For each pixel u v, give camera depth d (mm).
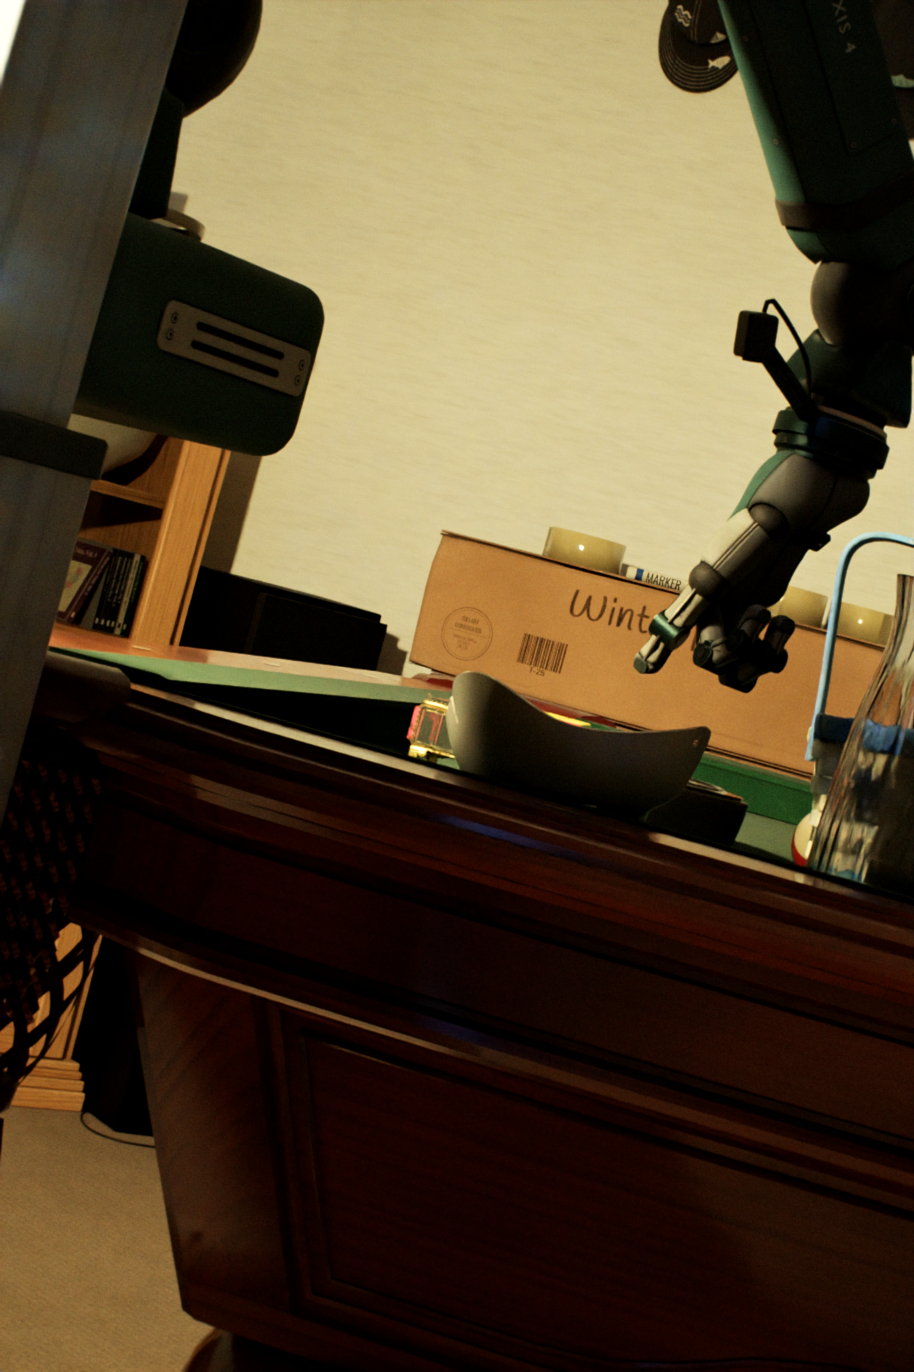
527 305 4108
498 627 3677
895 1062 1242
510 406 4109
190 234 1222
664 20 4054
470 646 3687
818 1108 1250
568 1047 1283
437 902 1299
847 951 1220
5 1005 1374
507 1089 1466
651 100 4072
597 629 3641
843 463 1476
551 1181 1473
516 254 4114
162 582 3889
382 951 1301
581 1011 1278
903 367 1481
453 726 1471
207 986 1498
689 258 4051
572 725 1381
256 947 1320
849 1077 1247
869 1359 1444
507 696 1404
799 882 1261
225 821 1318
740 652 1468
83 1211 3406
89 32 987
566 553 3812
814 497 1478
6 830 1352
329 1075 1497
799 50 1399
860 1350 1444
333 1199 1519
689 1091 1263
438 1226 1503
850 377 1466
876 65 1426
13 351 999
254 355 1148
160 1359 2878
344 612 3942
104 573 4090
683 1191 1450
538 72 4115
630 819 1373
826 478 1478
